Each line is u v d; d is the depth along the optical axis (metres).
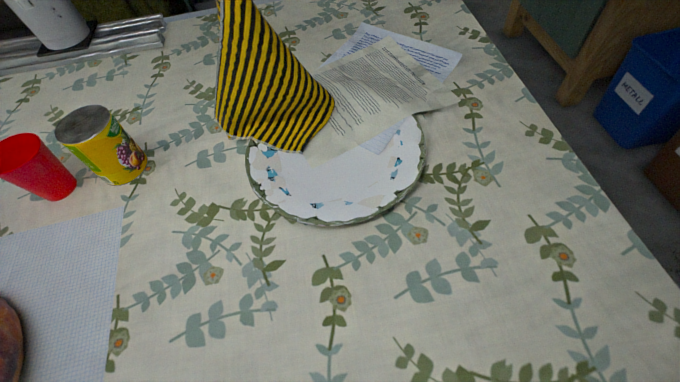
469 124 0.551
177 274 0.465
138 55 0.762
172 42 0.776
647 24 1.246
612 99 1.369
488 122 0.549
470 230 0.453
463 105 0.575
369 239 0.462
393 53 0.667
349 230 0.473
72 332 0.438
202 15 0.831
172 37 0.787
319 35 0.729
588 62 1.351
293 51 0.708
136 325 0.434
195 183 0.547
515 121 0.544
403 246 0.452
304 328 0.409
